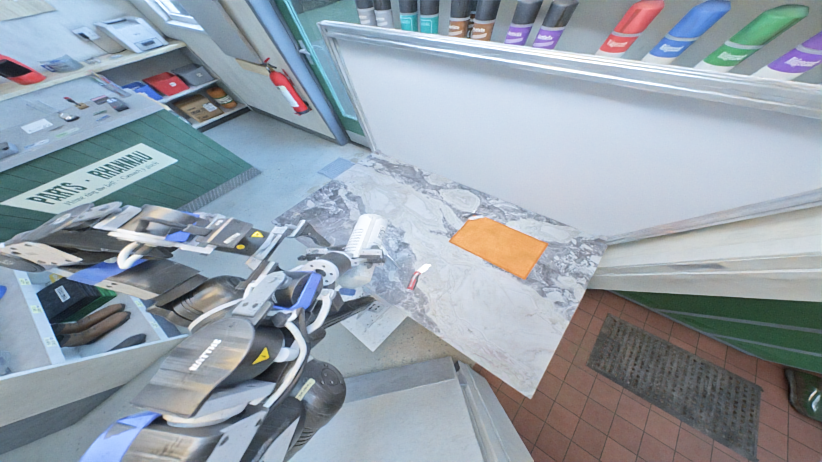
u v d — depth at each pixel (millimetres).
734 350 1127
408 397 839
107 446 108
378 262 321
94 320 1233
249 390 151
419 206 872
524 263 707
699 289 557
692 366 1092
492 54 392
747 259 402
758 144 325
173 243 208
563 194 649
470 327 614
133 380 1218
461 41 408
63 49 1810
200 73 2316
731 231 466
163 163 1533
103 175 1351
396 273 718
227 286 341
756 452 923
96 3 1784
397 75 575
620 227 646
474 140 642
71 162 1224
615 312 1261
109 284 269
